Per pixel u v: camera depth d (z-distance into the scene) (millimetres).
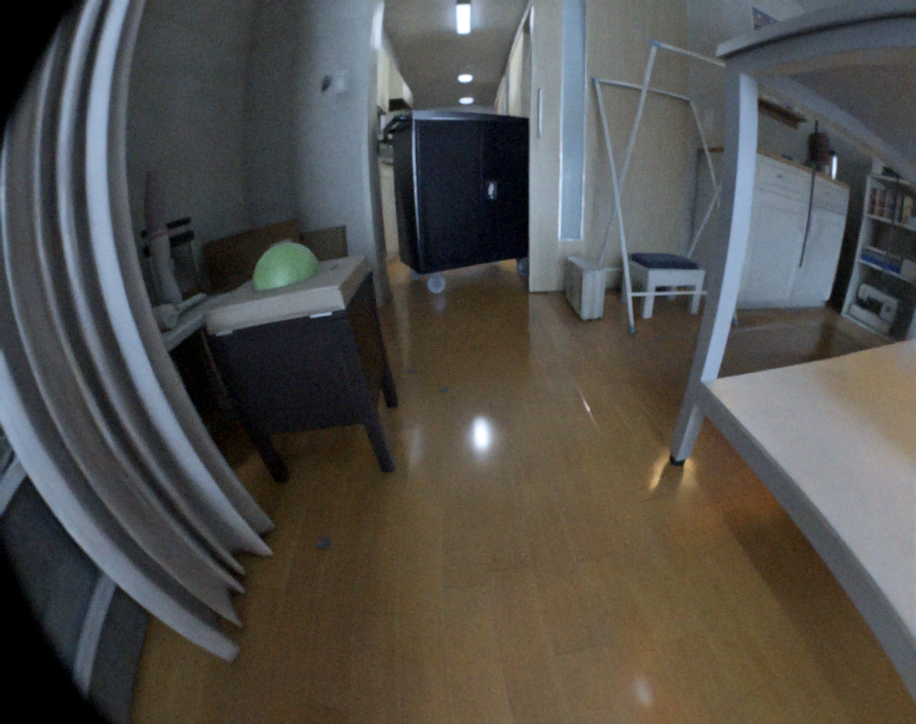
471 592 425
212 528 326
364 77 1056
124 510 132
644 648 337
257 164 1107
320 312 469
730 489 606
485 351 1159
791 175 1285
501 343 1217
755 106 365
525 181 1762
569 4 1085
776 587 386
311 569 401
